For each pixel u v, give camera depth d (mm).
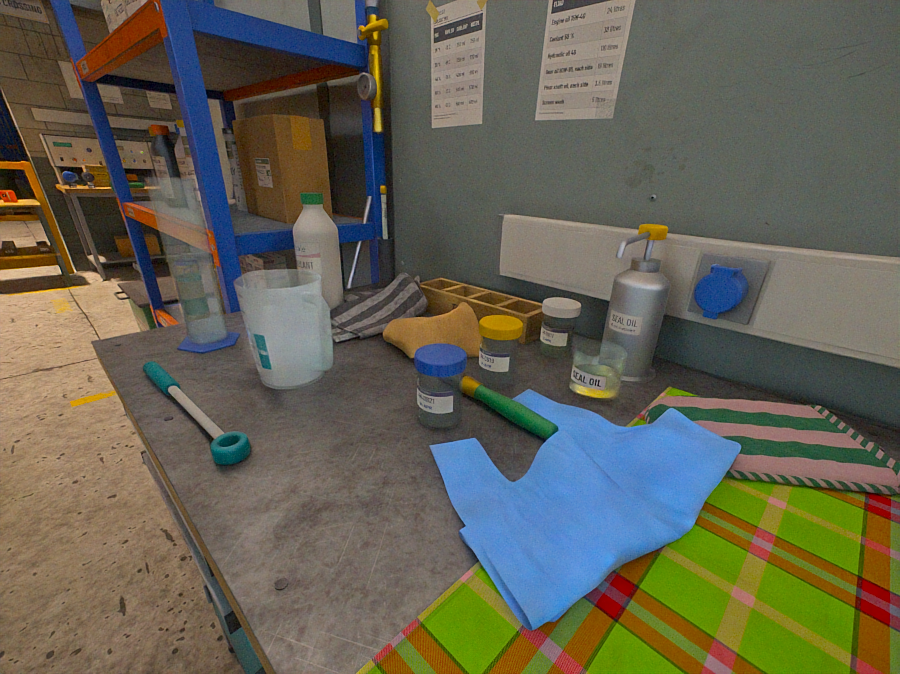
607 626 294
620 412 557
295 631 288
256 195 1179
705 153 586
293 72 1193
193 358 678
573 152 717
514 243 817
